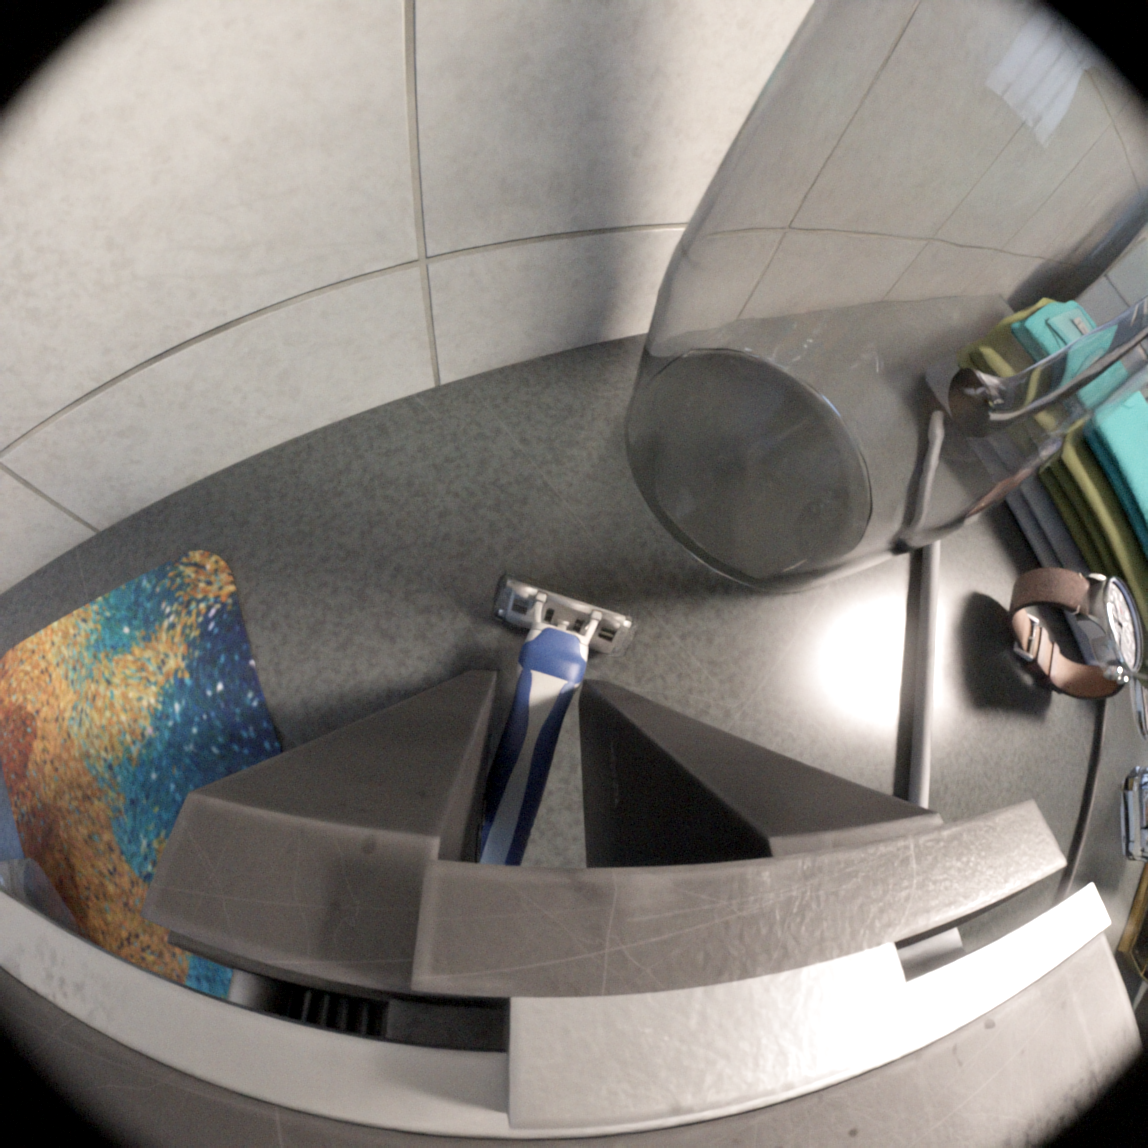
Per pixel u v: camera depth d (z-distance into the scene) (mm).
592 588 146
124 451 110
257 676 119
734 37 75
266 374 122
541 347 178
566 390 170
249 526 133
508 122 86
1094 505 153
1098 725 166
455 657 132
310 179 78
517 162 99
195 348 99
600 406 170
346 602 132
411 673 129
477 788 68
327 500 141
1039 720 161
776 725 141
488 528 147
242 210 75
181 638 117
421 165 88
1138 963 109
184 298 85
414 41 58
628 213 130
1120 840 147
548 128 92
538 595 127
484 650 134
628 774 69
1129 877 140
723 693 141
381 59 59
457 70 68
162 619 117
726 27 72
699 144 111
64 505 107
